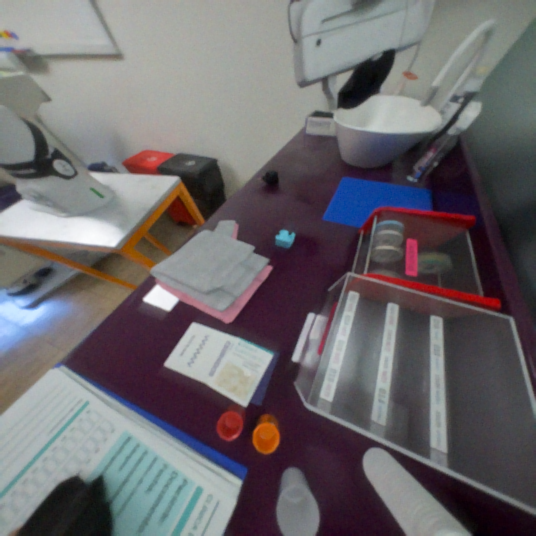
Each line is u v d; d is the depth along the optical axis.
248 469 0.205
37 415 0.225
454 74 0.581
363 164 0.579
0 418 0.224
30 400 0.234
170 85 0.897
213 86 0.838
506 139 0.370
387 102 0.636
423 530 0.127
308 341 0.285
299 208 0.484
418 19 0.234
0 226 0.442
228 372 0.235
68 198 0.428
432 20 0.511
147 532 0.171
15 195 1.038
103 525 0.164
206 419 0.232
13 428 0.218
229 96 0.853
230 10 0.618
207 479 0.190
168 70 0.841
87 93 1.096
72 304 1.291
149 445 0.206
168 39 0.742
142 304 0.330
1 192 1.057
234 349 0.254
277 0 0.568
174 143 1.214
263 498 0.193
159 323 0.308
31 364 1.066
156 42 0.764
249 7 0.599
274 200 0.508
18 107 0.754
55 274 1.411
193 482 0.189
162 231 1.720
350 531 0.179
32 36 0.900
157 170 1.156
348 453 0.211
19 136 0.329
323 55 0.236
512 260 0.259
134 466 0.197
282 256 0.388
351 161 0.592
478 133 0.472
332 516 0.184
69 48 0.886
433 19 0.509
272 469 0.205
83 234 0.417
